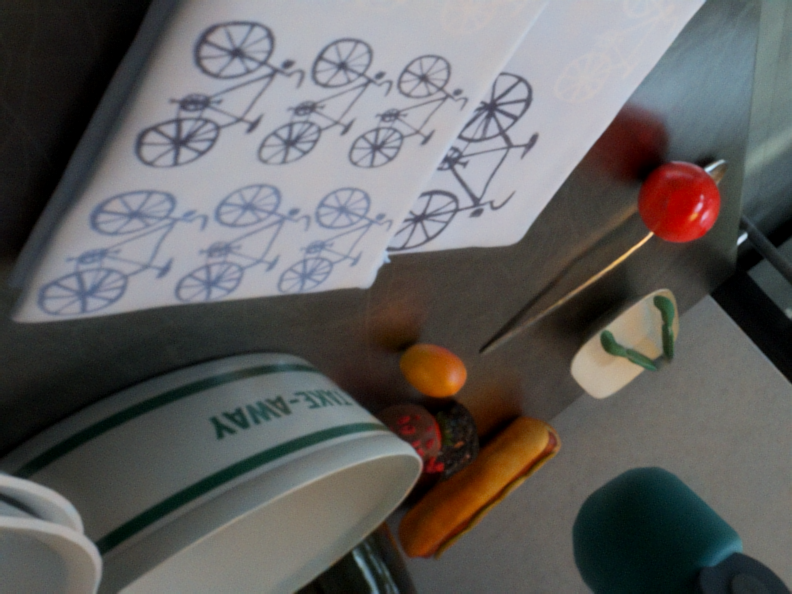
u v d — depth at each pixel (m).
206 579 0.383
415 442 0.473
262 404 0.318
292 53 0.214
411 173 0.285
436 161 0.289
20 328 0.254
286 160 0.245
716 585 0.106
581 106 0.337
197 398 0.310
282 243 0.269
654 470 0.120
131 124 0.202
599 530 0.112
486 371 0.550
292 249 0.274
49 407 0.290
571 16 0.290
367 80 0.242
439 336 0.452
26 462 0.291
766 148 3.448
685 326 0.886
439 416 0.504
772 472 0.834
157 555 0.273
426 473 0.642
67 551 0.195
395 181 0.283
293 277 0.284
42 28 0.191
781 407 0.858
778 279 4.525
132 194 0.216
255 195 0.249
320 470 0.305
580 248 0.492
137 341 0.291
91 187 0.210
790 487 0.829
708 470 0.832
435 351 0.430
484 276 0.430
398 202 0.291
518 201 0.367
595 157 0.410
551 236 0.448
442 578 0.790
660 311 0.693
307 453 0.309
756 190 3.848
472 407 0.591
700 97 0.443
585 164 0.408
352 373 0.416
